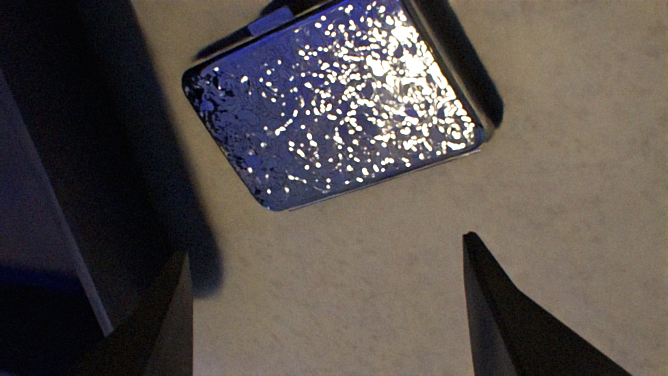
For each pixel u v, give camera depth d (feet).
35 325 1.606
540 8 1.020
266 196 1.289
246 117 1.229
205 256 1.458
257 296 1.452
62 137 1.281
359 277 1.338
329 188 1.230
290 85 1.170
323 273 1.365
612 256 1.138
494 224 1.190
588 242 1.143
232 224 1.396
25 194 1.558
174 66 1.289
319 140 1.194
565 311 1.210
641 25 0.981
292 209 1.302
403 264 1.290
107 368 0.659
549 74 1.054
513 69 1.070
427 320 1.323
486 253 0.764
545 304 1.219
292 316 1.440
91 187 1.329
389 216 1.258
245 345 1.524
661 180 1.060
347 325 1.398
